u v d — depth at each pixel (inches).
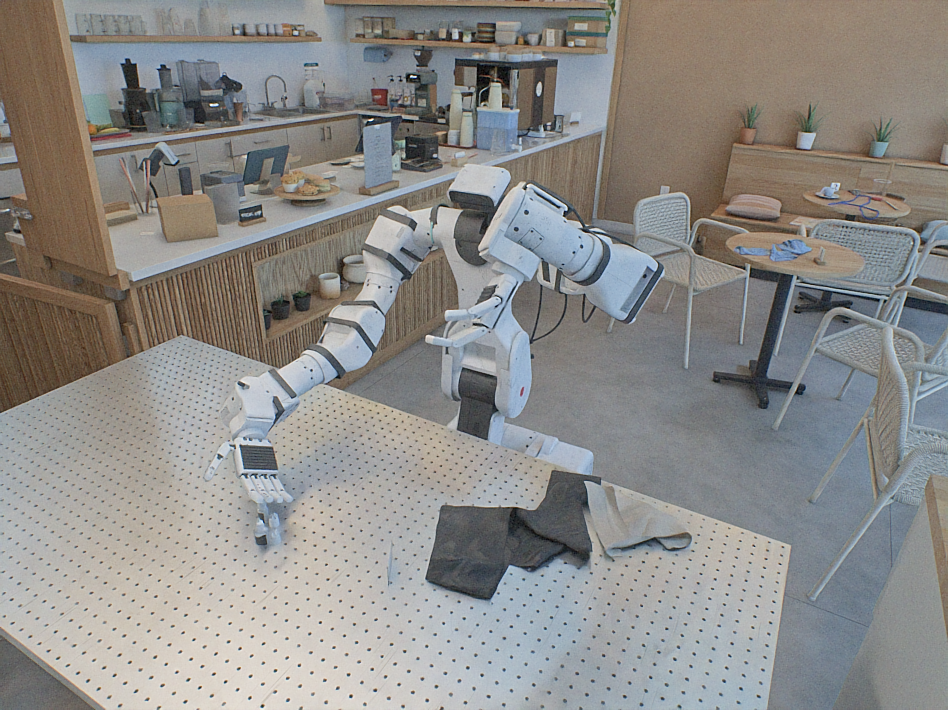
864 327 115.78
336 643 39.67
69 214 76.25
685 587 44.52
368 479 54.12
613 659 39.23
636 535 48.06
